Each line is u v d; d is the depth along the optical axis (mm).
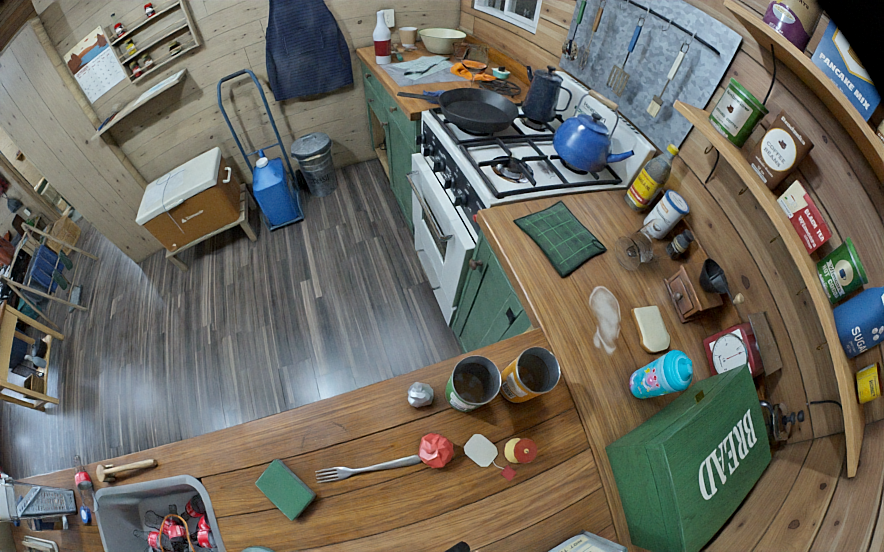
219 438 518
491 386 490
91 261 1875
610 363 558
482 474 496
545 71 652
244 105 1261
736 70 204
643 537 387
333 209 1849
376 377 1475
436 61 1036
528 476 491
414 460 505
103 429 1347
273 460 487
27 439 1235
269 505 477
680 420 376
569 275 629
